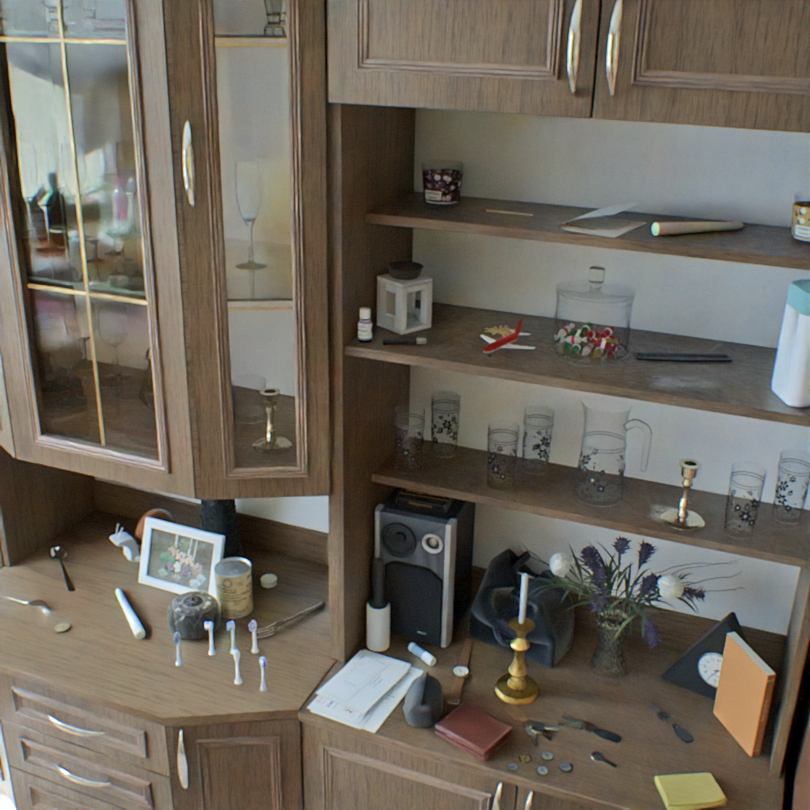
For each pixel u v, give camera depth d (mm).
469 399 2112
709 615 2072
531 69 1476
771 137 1710
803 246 1609
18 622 2160
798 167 1710
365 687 1969
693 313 1868
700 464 1811
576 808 1746
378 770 1898
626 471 2031
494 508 2182
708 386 1639
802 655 1658
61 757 2059
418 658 2071
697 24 1371
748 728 1809
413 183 1988
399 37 1538
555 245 1924
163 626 2159
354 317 1823
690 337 1876
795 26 1325
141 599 2253
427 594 2056
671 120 1428
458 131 1919
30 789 2144
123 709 1922
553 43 1450
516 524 2175
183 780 1918
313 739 1936
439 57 1525
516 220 1751
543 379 1675
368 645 2096
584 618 2177
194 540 2254
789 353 1553
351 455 1914
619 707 1935
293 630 2155
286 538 2422
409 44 1536
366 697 1941
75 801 2098
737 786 1740
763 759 1803
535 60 1472
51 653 2061
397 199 1913
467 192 1955
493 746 1802
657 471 2005
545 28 1451
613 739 1845
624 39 1414
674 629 2101
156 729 1914
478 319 1957
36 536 2436
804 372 1534
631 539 2080
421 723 1852
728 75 1377
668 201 1814
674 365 1730
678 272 1852
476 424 2127
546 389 2036
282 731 1936
